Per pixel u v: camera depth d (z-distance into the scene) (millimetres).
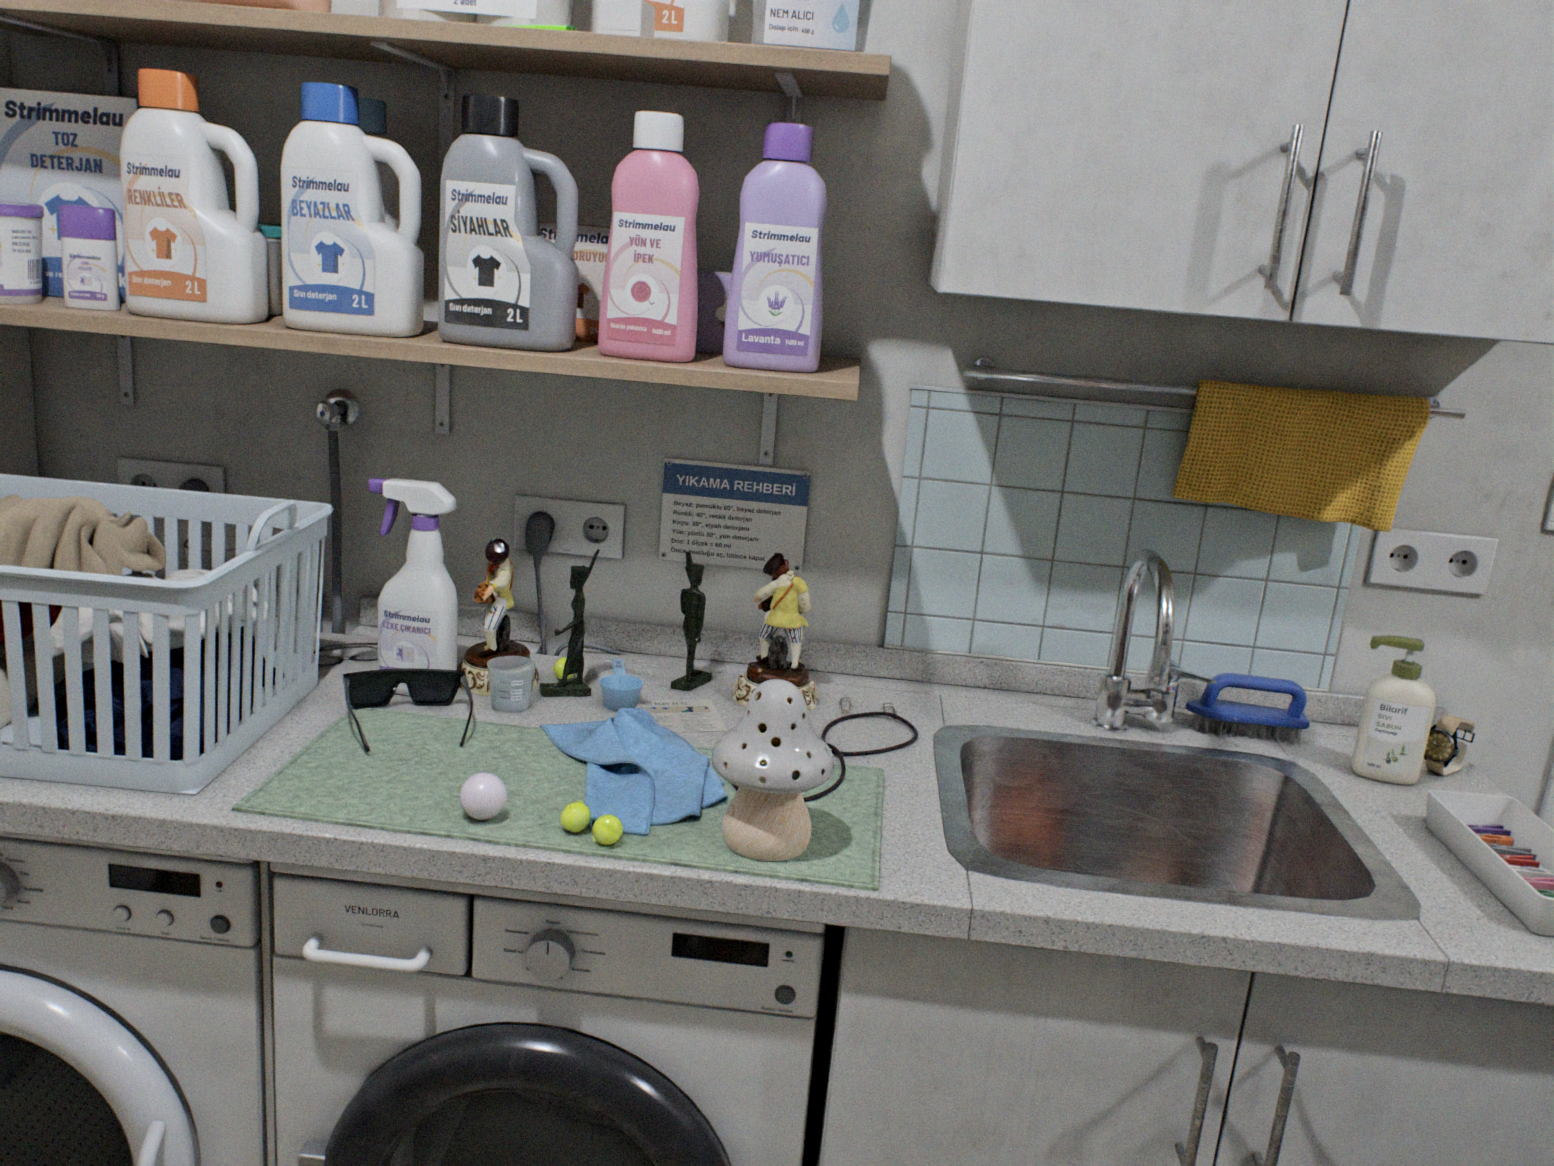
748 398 1837
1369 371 1761
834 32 1511
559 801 1426
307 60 1765
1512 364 1744
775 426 1837
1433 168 1396
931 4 1686
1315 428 1733
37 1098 1833
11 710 1360
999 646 1894
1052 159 1424
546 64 1609
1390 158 1397
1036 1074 1356
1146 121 1407
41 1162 1764
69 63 1791
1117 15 1382
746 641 1914
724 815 1364
